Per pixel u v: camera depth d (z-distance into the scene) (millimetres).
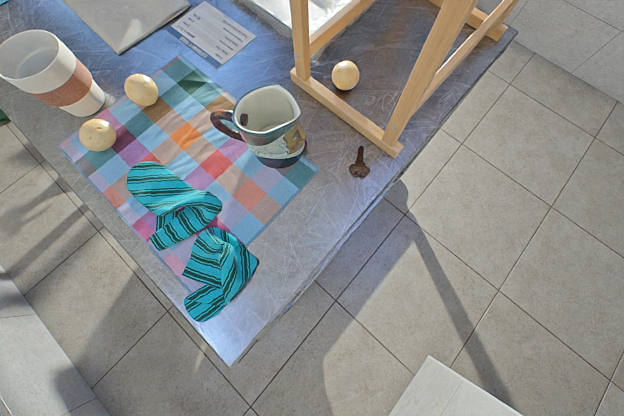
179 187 428
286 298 383
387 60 519
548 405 1077
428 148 1433
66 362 1089
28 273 1215
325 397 1078
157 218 412
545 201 1346
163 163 445
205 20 545
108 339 1136
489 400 718
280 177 439
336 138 464
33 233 1272
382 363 1117
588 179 1385
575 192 1362
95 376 1093
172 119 471
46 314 1163
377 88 498
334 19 437
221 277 363
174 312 1170
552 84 1571
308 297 1195
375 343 1140
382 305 1188
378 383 1095
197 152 452
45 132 463
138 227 412
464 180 1377
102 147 429
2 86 491
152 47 523
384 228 1295
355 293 1202
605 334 1160
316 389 1087
